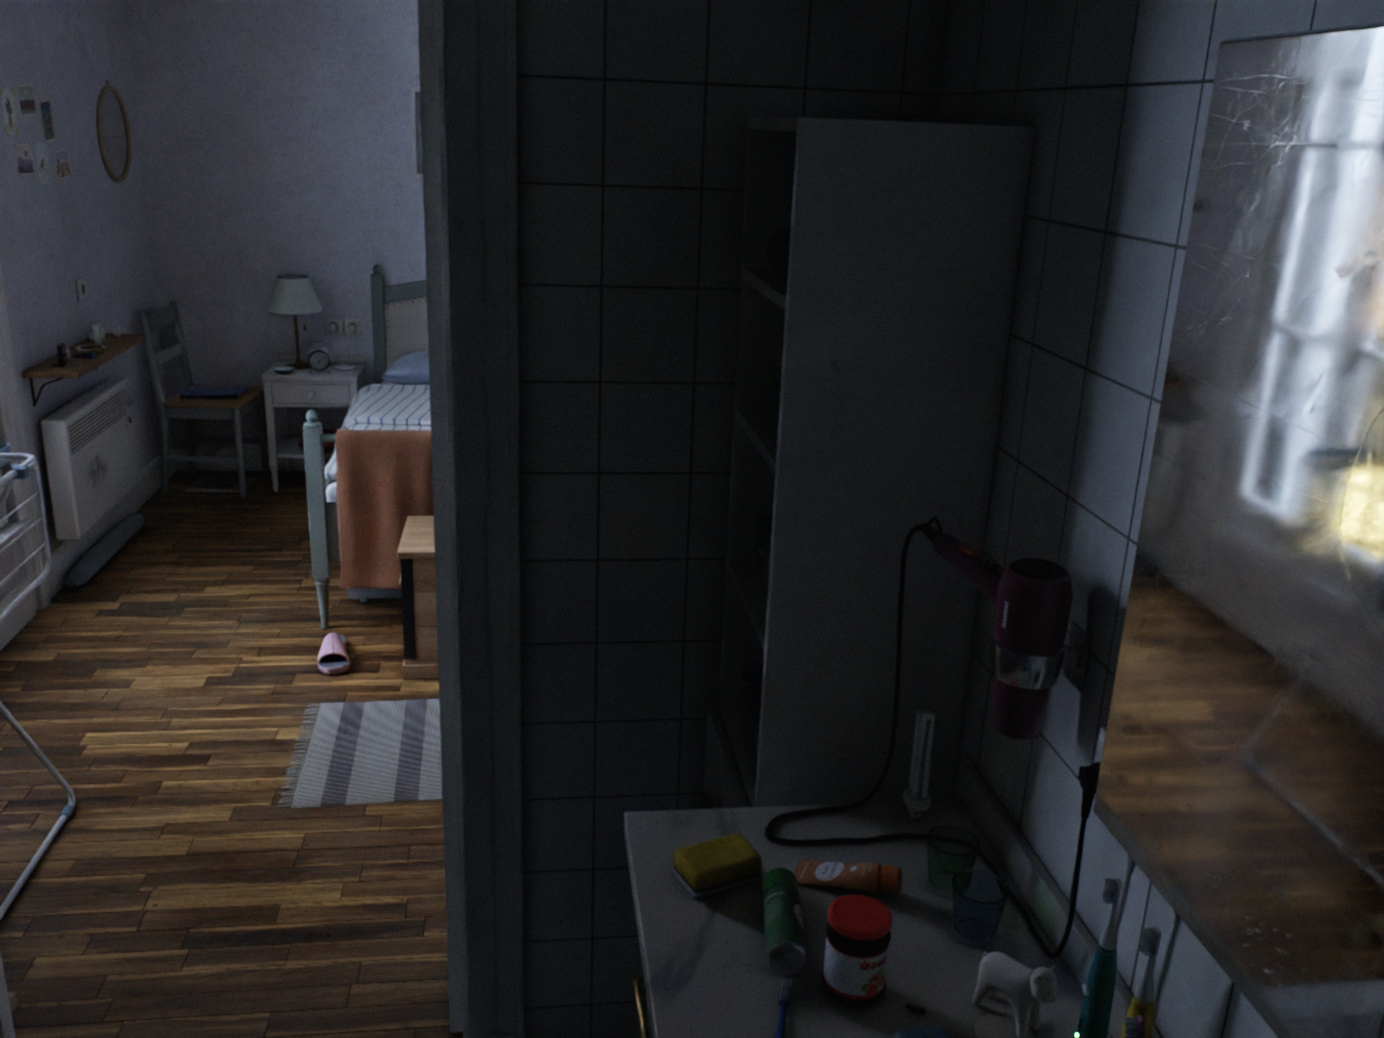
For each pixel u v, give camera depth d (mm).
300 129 5603
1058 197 1428
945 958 1386
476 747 2084
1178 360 882
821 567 1642
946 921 1451
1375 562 678
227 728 3562
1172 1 1175
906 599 1675
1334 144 711
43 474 4404
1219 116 829
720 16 1763
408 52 5559
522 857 2173
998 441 1615
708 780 2086
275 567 4817
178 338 5748
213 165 5602
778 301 1581
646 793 2165
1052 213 1445
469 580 1985
